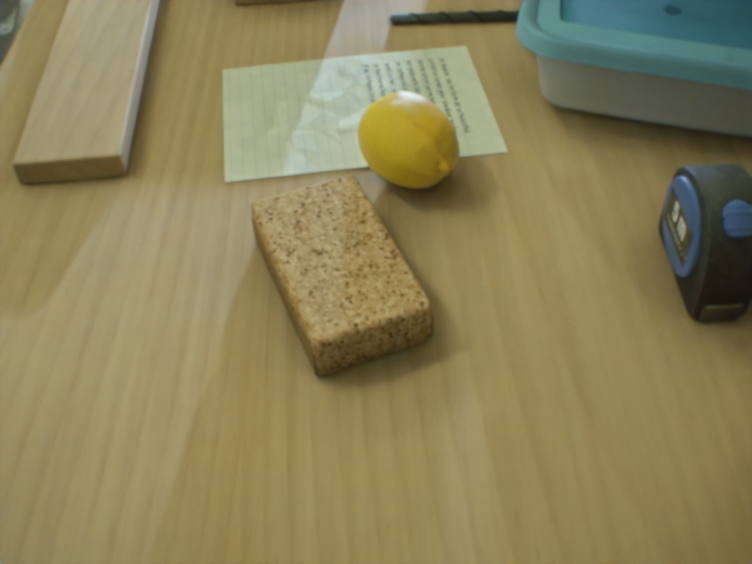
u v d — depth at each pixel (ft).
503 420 1.377
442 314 1.531
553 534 1.239
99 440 1.362
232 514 1.271
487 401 1.403
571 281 1.579
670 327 1.499
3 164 1.847
